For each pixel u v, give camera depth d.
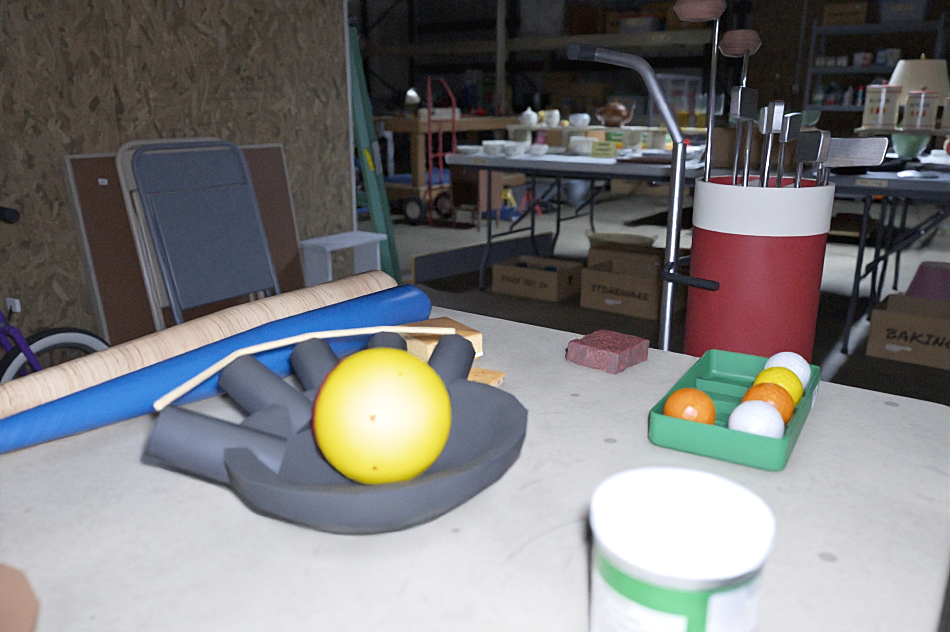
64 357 2.496
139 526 0.519
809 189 1.145
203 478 0.586
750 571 0.342
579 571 0.471
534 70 10.535
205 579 0.462
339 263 3.446
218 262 2.665
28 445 0.593
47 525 0.520
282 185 3.027
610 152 3.878
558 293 4.023
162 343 0.751
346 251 3.470
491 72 10.963
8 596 0.352
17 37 2.232
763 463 0.595
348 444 0.492
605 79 10.009
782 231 1.157
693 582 0.335
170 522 0.524
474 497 0.558
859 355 3.195
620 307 3.802
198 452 0.496
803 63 8.480
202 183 2.669
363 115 3.520
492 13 10.759
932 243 5.726
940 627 1.542
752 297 1.193
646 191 8.663
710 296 1.236
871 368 3.039
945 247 5.569
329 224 3.358
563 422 0.689
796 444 0.646
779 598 0.446
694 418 0.624
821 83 8.046
